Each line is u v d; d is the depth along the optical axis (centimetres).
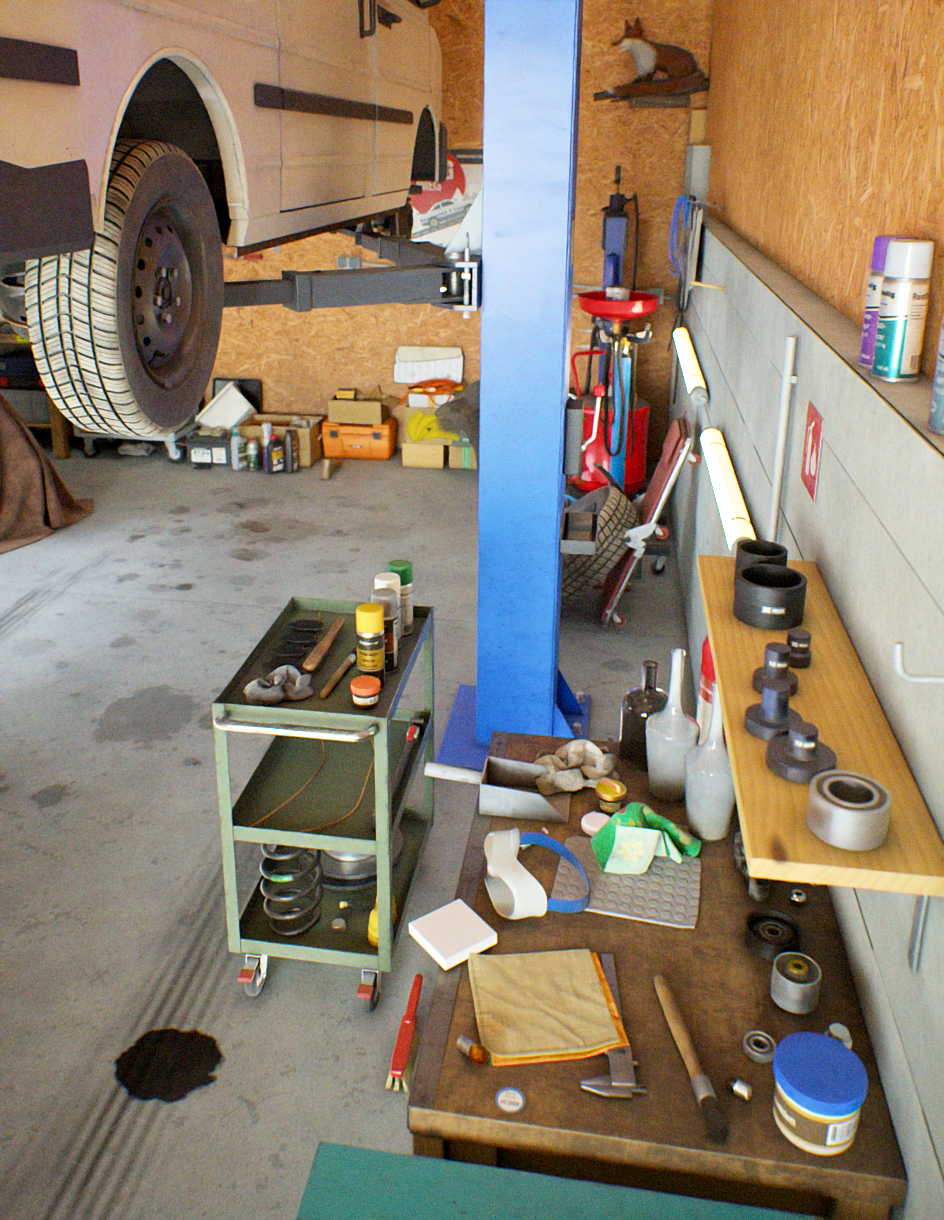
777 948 146.6
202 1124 225.1
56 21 171.6
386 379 718.3
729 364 340.6
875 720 133.5
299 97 295.5
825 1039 124.2
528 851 170.3
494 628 351.0
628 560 447.5
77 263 205.3
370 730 226.7
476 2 639.7
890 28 191.8
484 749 363.0
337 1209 115.0
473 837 173.5
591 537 353.3
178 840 317.6
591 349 605.3
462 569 523.0
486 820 177.9
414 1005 247.3
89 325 206.9
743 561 170.9
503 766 186.1
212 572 519.0
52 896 293.7
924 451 123.8
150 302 225.1
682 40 627.1
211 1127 224.4
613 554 441.2
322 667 259.7
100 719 385.0
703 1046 133.2
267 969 267.6
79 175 181.6
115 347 210.0
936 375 126.9
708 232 449.6
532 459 331.9
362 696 238.8
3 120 159.9
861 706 136.8
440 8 644.1
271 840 244.5
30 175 167.4
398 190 458.5
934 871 105.5
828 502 177.0
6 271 245.7
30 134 166.5
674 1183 126.4
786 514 218.0
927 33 167.6
